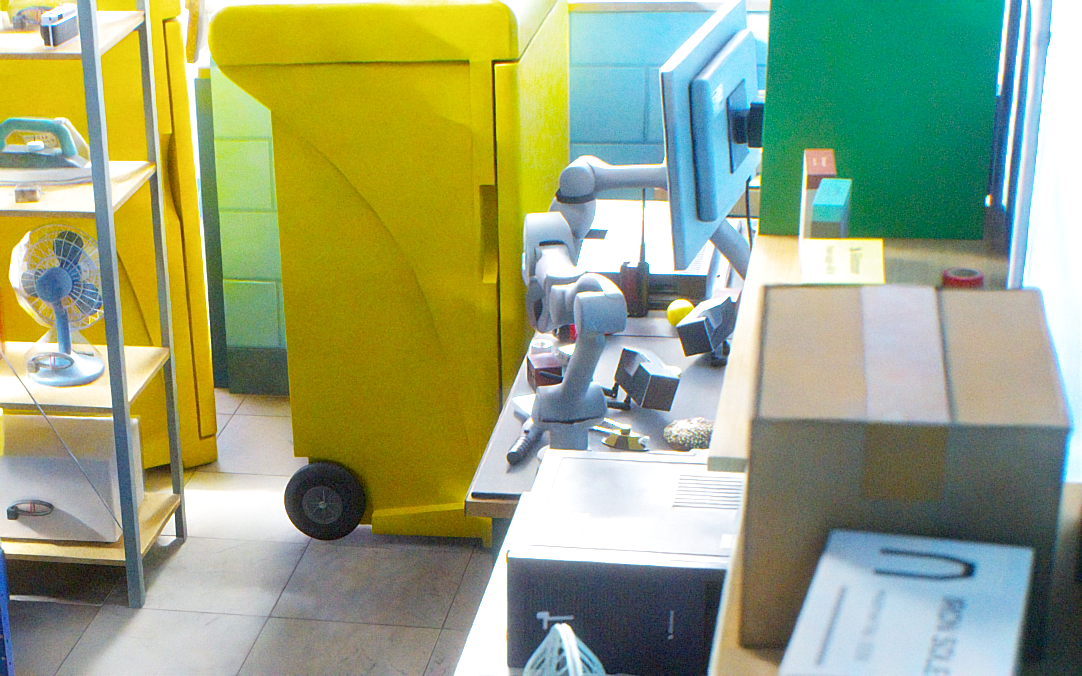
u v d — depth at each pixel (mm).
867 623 1347
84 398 5275
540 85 5353
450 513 5575
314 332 5485
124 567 5644
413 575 5507
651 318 4642
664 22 5836
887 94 2970
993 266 2932
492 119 5105
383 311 5415
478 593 5401
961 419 1428
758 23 5776
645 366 4155
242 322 6519
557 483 3472
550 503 3410
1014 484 1427
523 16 5062
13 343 5631
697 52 3527
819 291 1648
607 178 4117
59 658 5240
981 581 1385
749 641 1518
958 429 1419
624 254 4797
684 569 3189
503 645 3398
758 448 1454
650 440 4092
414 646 5188
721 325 4413
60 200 5097
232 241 6414
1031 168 2516
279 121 5266
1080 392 1859
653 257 4769
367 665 5121
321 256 5392
